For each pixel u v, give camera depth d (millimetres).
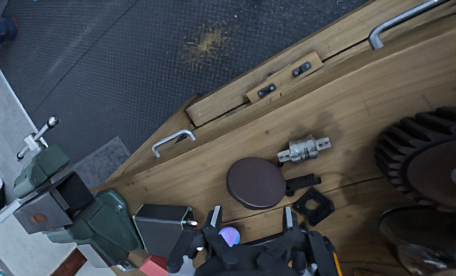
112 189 481
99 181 1927
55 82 1717
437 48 188
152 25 1217
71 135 1868
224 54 1112
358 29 636
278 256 173
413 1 579
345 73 224
